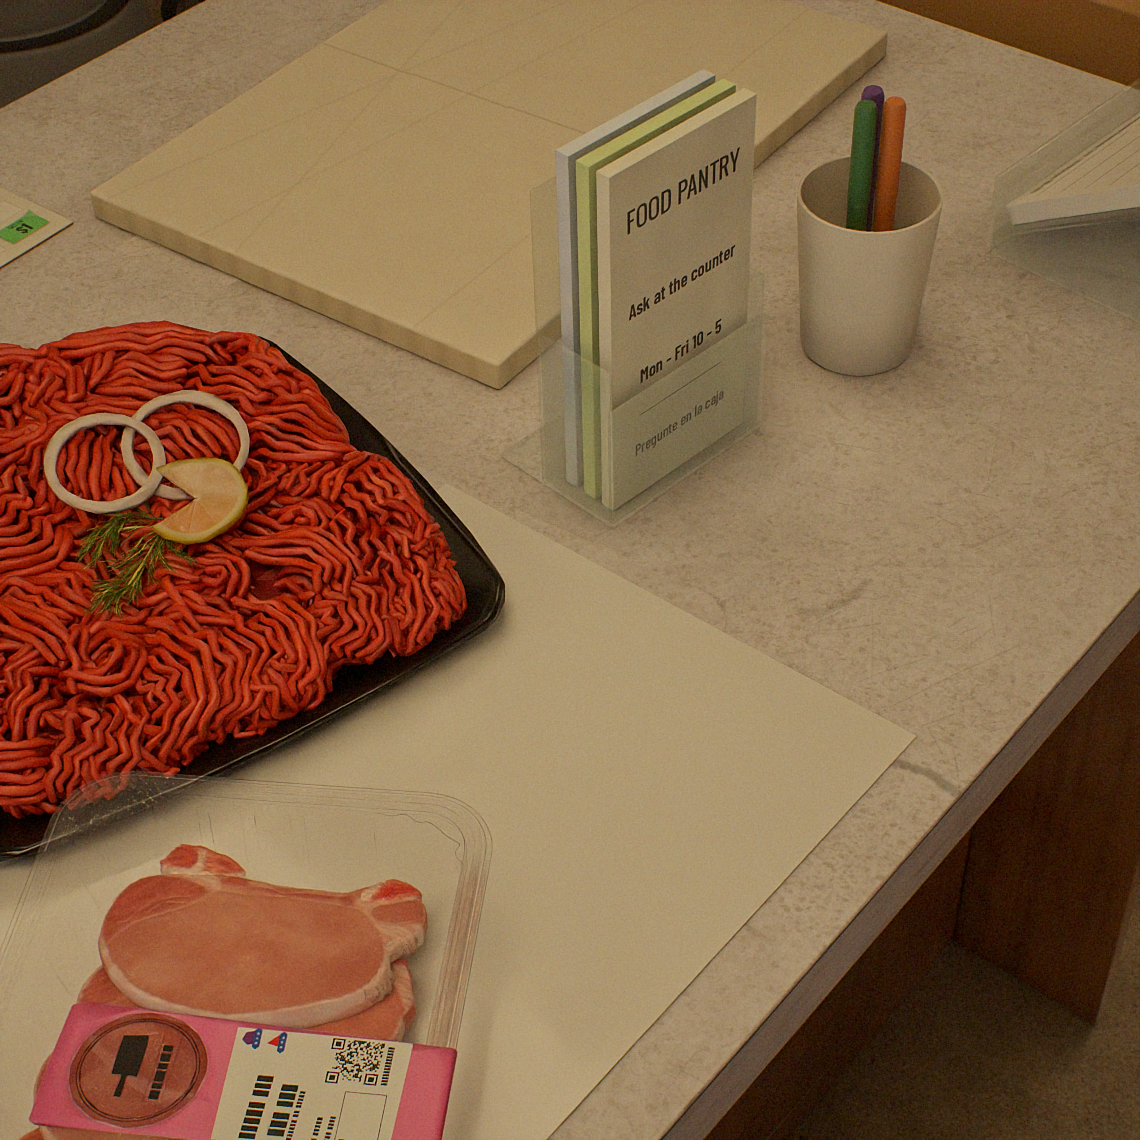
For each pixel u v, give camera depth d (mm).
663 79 1262
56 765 837
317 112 1243
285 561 905
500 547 977
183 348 993
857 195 1012
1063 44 1393
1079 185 1109
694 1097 756
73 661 861
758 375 1072
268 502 940
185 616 886
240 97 1258
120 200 1177
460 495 1005
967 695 901
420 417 1053
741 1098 1539
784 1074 1600
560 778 870
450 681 913
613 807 857
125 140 1259
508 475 1017
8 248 1171
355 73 1276
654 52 1286
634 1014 782
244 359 984
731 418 1029
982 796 888
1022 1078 1731
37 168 1238
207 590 902
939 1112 1710
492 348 1065
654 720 893
